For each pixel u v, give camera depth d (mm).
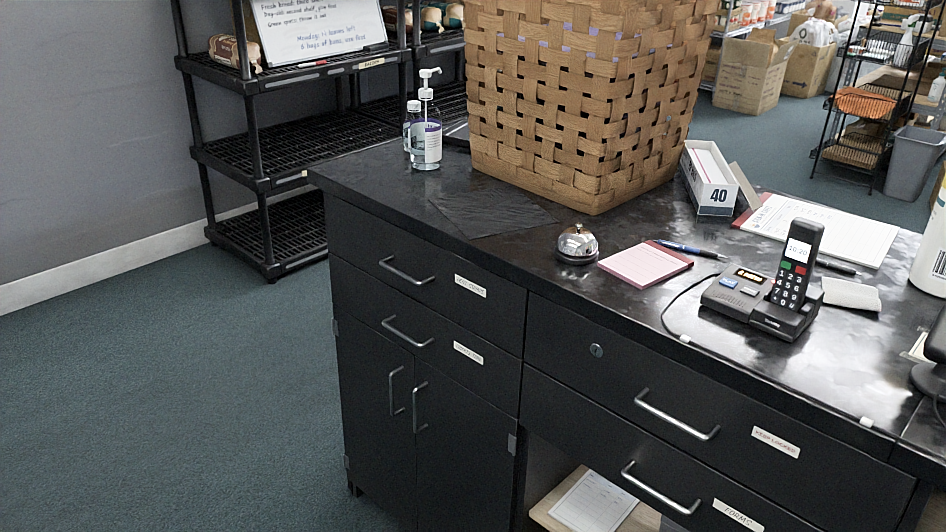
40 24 2736
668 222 1482
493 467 1588
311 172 1683
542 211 1510
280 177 3079
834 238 1422
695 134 5260
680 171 1717
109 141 3085
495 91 1561
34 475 2235
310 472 2278
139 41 3029
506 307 1372
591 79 1365
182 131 3313
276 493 2199
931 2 3795
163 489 2201
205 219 3552
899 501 953
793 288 1119
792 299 1126
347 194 1609
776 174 4609
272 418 2493
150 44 3067
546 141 1507
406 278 1495
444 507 1798
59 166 2971
